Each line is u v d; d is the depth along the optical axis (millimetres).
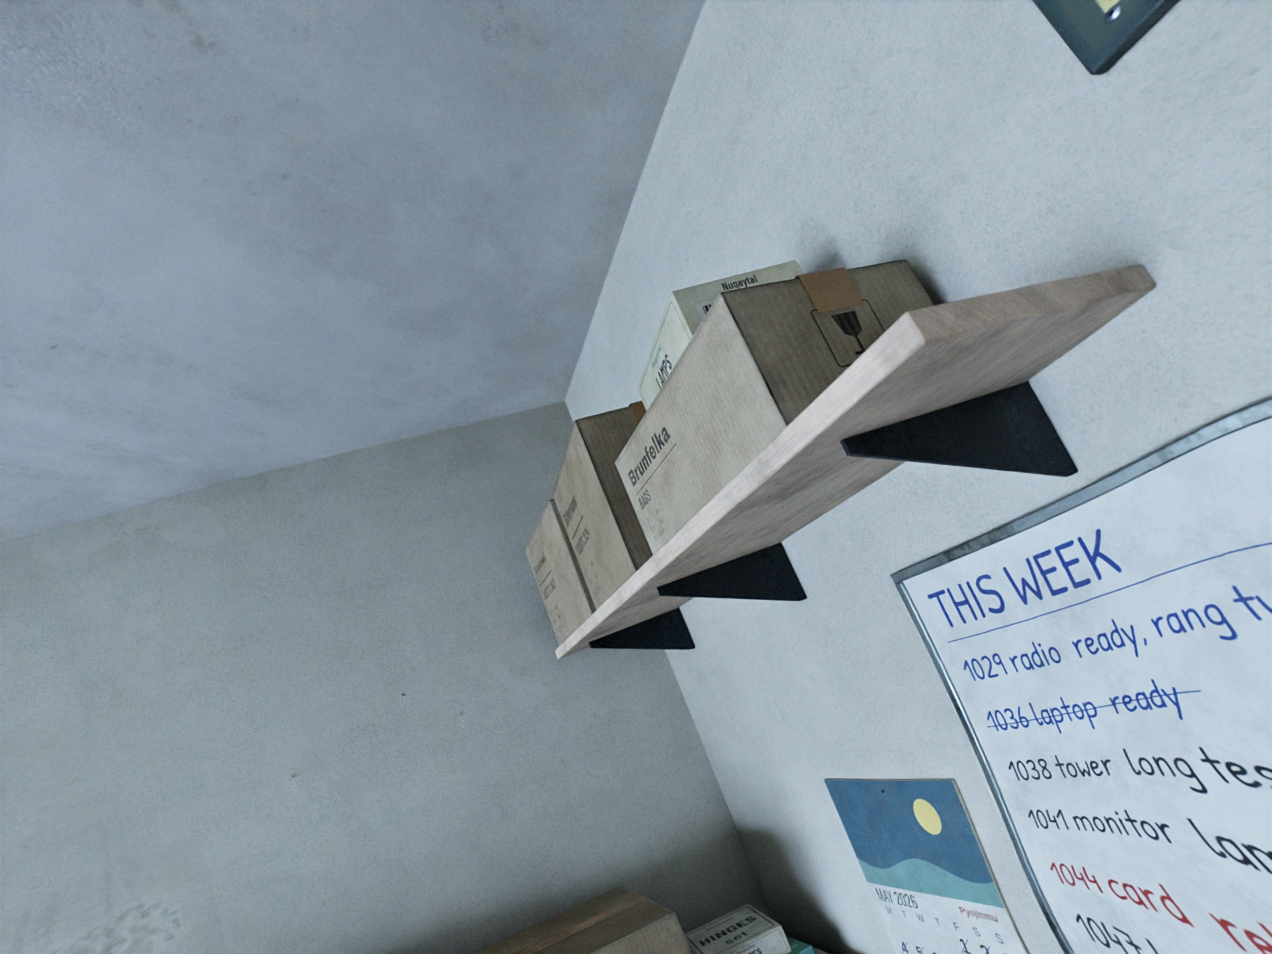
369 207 898
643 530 806
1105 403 496
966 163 549
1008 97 492
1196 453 430
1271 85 371
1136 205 430
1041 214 501
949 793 768
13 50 577
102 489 1236
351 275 1004
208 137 694
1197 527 440
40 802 1123
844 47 625
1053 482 559
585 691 1446
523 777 1353
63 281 777
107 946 1080
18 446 1018
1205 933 524
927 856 832
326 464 1488
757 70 747
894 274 595
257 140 729
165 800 1167
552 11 729
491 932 1231
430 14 675
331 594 1391
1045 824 632
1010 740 657
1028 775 643
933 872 827
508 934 1237
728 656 1230
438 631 1417
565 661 1459
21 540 1260
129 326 897
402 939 1186
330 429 1393
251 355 1079
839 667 920
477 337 1287
